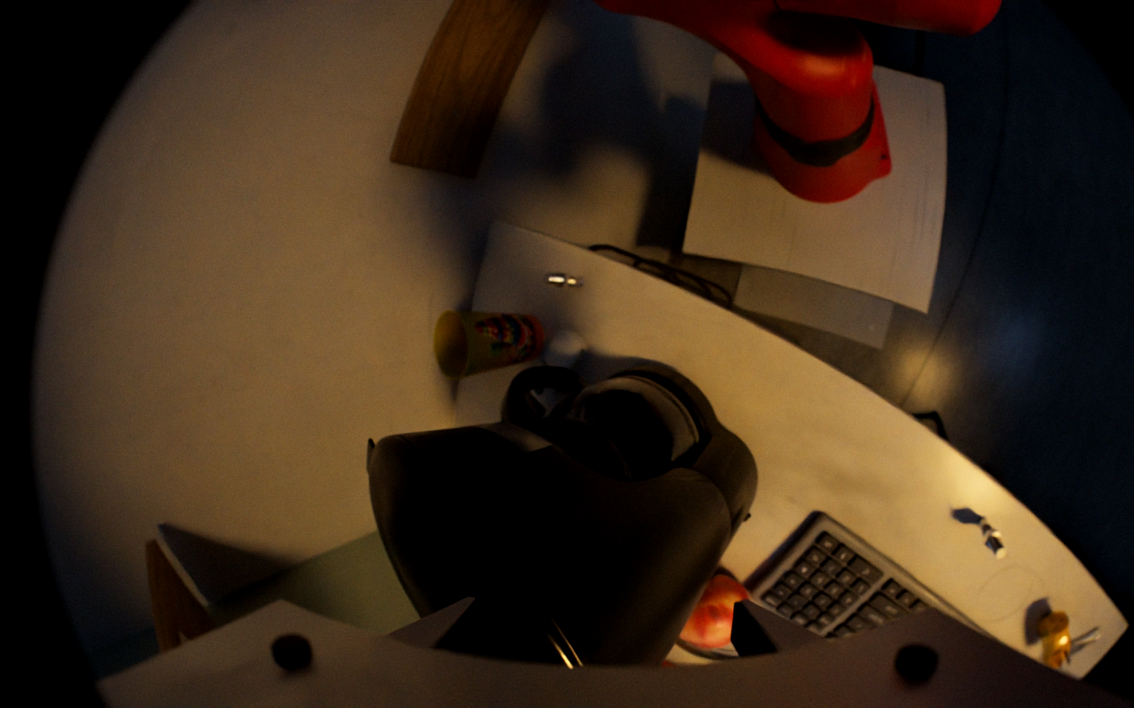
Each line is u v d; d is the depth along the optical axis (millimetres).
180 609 153
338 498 481
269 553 376
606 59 426
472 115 332
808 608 317
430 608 162
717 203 421
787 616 331
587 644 116
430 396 570
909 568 271
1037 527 180
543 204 544
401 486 144
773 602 338
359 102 225
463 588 131
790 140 246
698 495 228
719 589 346
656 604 154
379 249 364
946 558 246
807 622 325
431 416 594
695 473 250
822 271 374
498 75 316
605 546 151
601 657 118
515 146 430
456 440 160
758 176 382
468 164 377
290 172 212
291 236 255
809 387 302
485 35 259
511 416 289
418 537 142
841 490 302
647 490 200
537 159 476
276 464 355
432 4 190
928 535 257
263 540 361
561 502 155
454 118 318
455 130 330
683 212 925
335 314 356
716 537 224
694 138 754
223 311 218
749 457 320
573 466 182
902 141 267
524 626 111
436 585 144
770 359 316
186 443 214
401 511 149
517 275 462
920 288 312
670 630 162
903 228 304
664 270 431
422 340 500
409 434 157
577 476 176
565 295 426
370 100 233
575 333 420
